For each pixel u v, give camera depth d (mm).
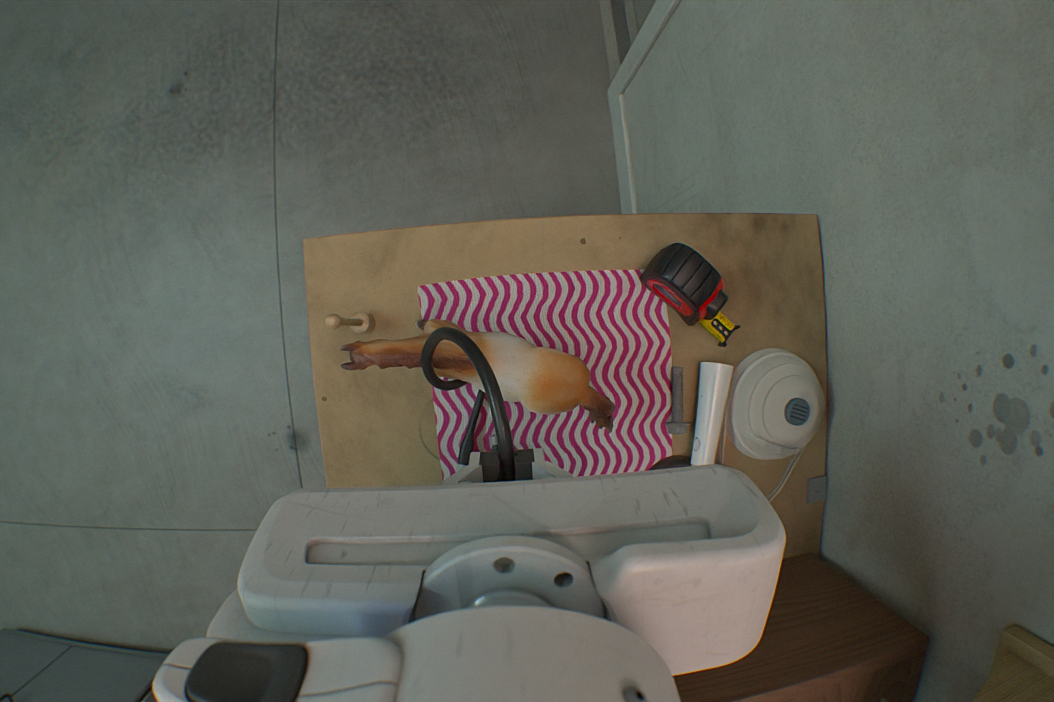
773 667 342
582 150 1217
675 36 780
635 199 1140
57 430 1201
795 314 498
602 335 488
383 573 151
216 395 1220
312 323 475
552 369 361
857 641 347
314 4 1148
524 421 490
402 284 477
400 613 139
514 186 1217
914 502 378
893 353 403
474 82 1190
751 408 469
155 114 1148
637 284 486
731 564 134
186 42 1134
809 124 481
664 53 842
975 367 307
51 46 1099
